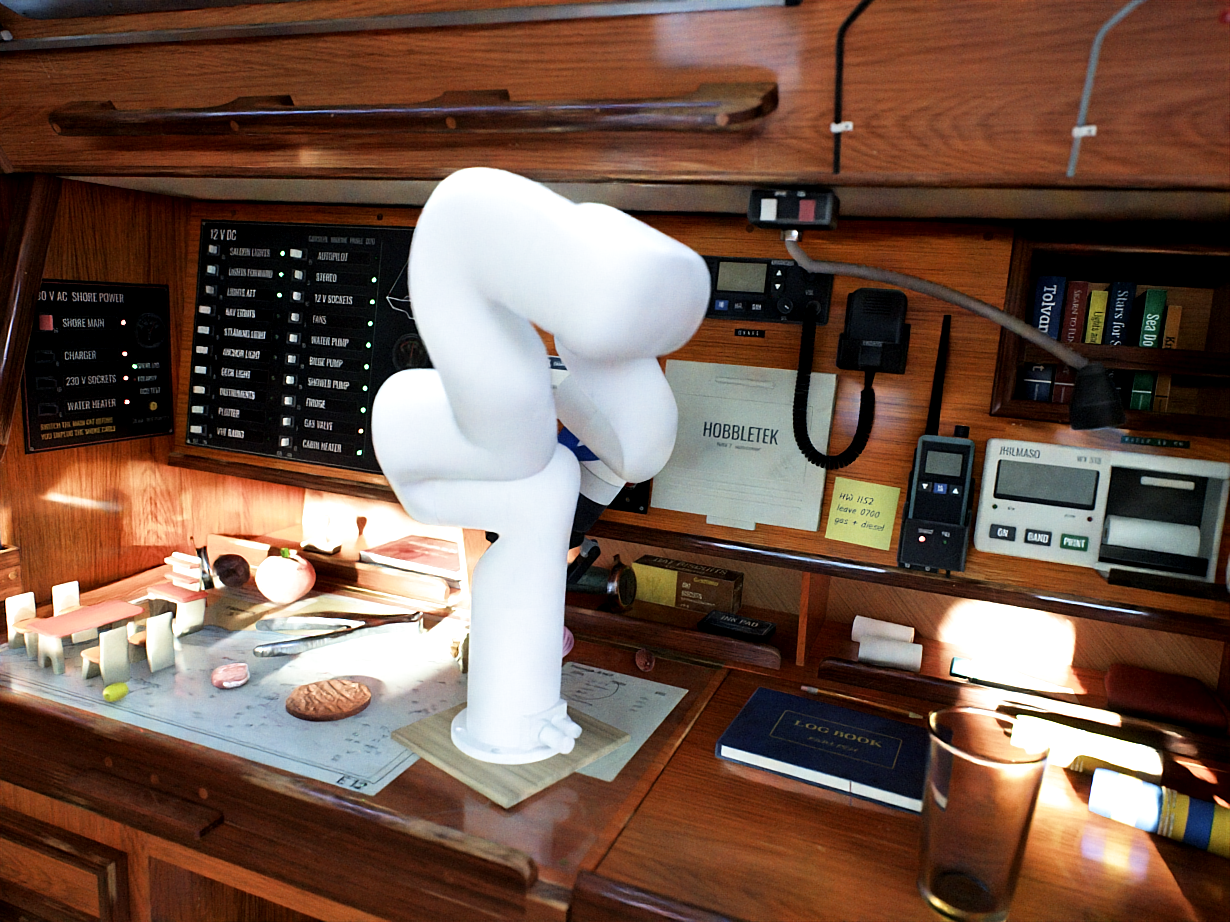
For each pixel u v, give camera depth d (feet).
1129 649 3.897
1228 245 2.825
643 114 2.361
